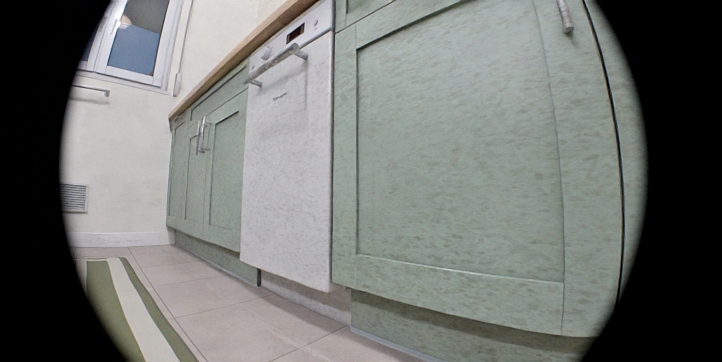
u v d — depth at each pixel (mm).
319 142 625
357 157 554
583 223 287
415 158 464
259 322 626
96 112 1374
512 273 344
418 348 481
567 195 303
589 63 291
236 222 900
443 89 439
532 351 353
